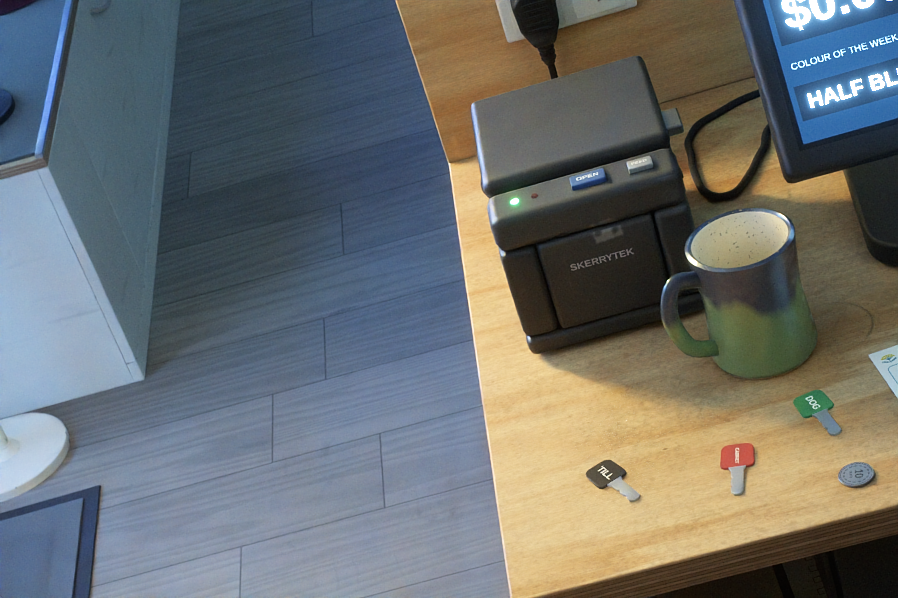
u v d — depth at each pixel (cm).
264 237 370.1
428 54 178.1
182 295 361.5
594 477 142.3
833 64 147.9
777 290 142.4
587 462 144.2
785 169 148.0
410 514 293.9
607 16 177.3
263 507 304.9
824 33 148.2
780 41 148.5
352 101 404.1
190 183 394.9
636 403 148.1
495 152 156.0
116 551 306.3
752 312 143.0
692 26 178.4
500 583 276.7
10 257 327.9
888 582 137.5
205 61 438.0
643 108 155.2
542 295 152.3
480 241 172.0
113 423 334.5
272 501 305.5
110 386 342.8
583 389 151.3
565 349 156.0
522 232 149.1
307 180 383.0
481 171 154.9
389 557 287.5
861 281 152.7
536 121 158.3
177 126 416.4
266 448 316.9
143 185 380.3
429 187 368.3
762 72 148.7
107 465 325.2
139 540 306.9
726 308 143.4
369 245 357.7
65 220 324.9
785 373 146.0
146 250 368.6
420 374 321.6
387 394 319.7
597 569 134.9
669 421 145.4
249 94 419.3
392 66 411.7
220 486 312.2
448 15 176.2
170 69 434.9
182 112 421.0
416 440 307.9
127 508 314.3
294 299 350.1
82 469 326.2
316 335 339.0
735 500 136.7
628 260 151.1
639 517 138.0
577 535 138.2
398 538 290.3
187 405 332.7
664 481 140.3
